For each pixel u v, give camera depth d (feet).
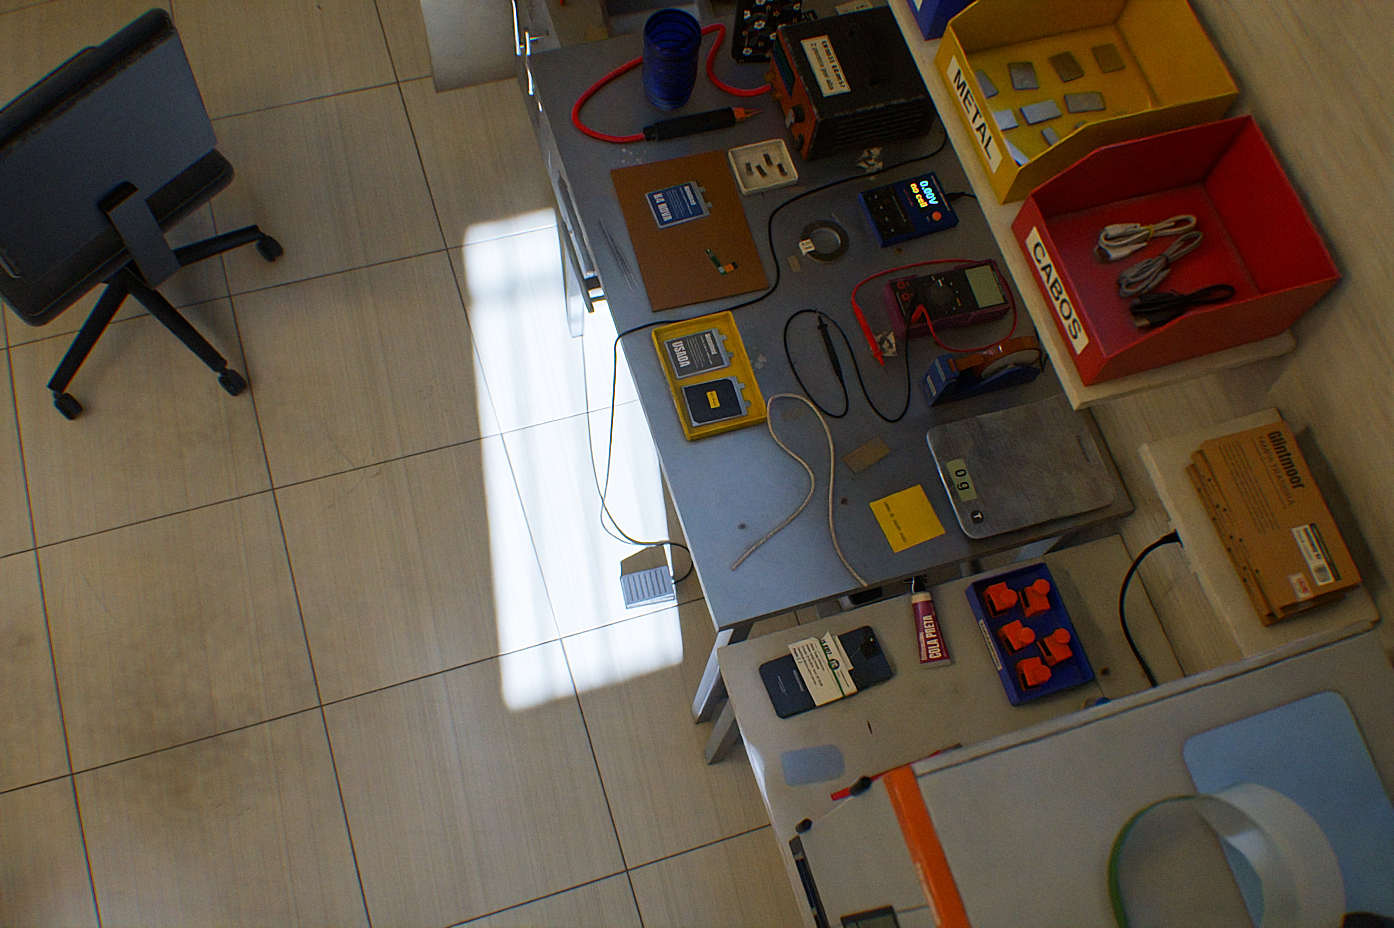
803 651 5.513
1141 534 5.713
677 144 6.201
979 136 4.460
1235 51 4.252
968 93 4.455
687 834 7.720
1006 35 4.629
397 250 9.022
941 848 3.372
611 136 6.149
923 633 5.587
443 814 7.646
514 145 9.424
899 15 4.741
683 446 5.621
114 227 6.661
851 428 5.720
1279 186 4.136
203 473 8.304
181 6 9.642
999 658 5.521
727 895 7.608
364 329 8.776
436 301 8.902
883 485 5.631
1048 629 5.676
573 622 8.141
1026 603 5.691
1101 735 3.516
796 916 7.597
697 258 5.959
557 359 8.815
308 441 8.443
